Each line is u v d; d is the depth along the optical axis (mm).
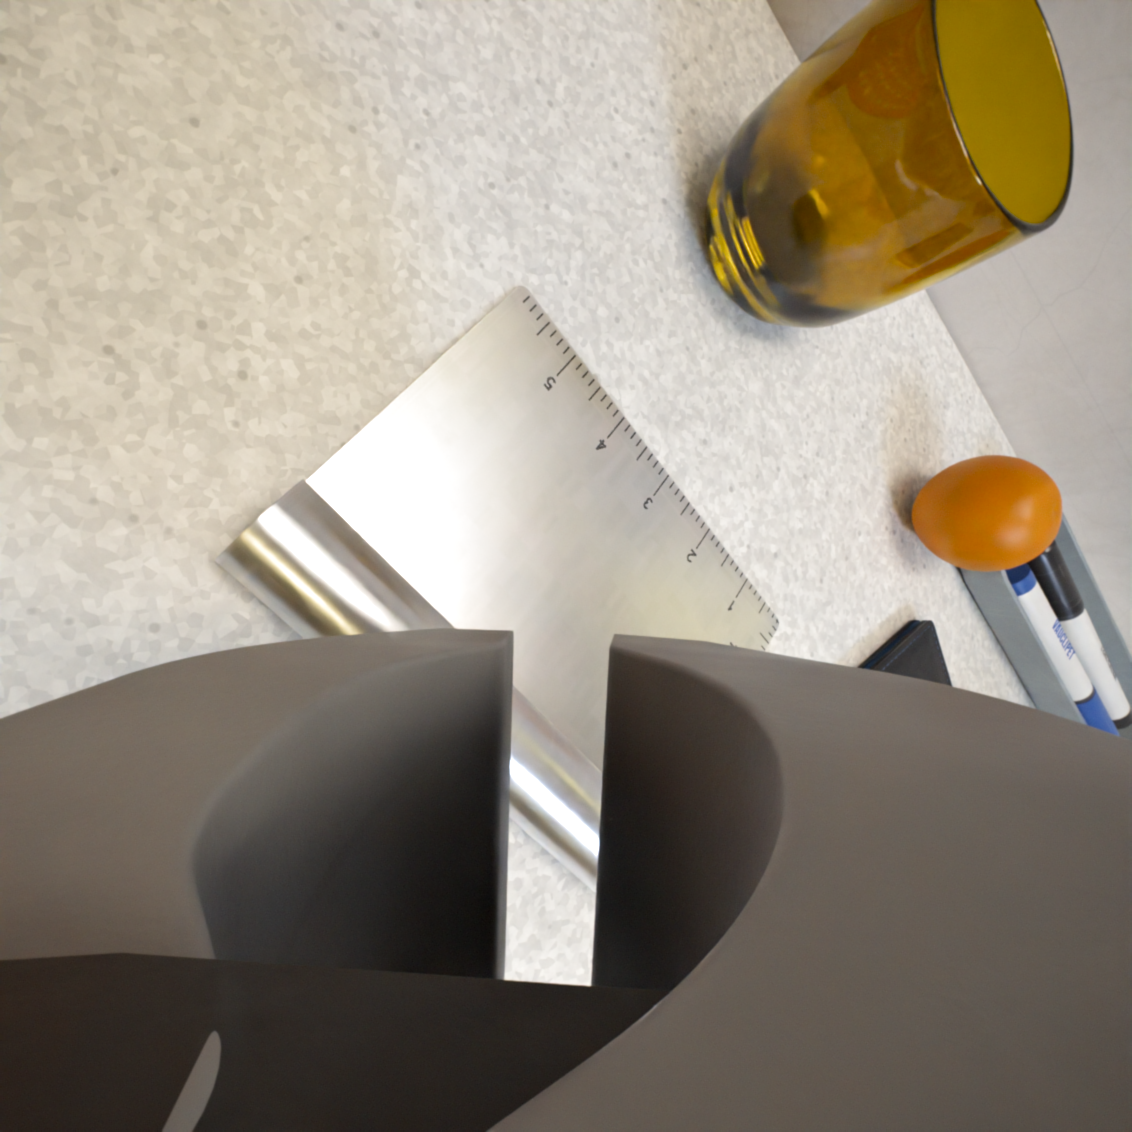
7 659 119
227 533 139
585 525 186
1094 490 323
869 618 256
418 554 159
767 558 227
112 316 130
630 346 200
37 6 127
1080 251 250
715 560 212
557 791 148
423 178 167
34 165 125
